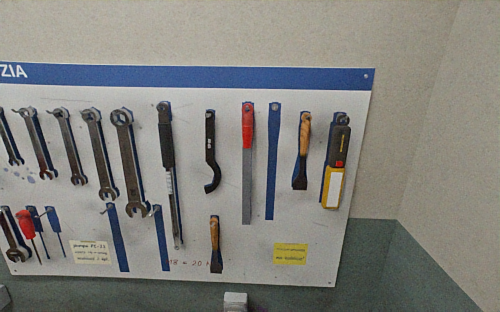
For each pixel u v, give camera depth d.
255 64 0.623
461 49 0.547
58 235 0.833
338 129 0.614
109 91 0.652
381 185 0.727
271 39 0.601
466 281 0.519
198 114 0.663
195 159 0.710
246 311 0.881
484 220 0.481
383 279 0.835
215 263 0.820
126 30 0.609
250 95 0.639
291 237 0.792
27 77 0.649
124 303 0.954
